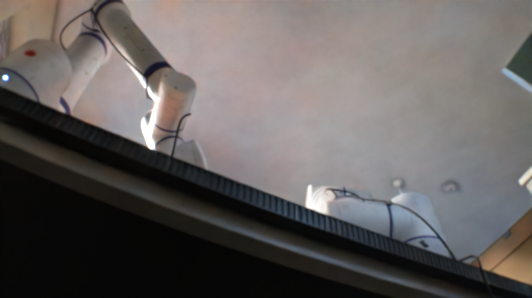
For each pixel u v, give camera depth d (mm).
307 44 2367
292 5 2229
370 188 3017
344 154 2837
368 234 770
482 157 2801
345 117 2656
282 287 856
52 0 2147
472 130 2666
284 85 2537
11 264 885
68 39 2387
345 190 1660
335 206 1049
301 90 2553
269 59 2436
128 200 651
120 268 850
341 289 854
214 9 2260
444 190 2955
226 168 2959
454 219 3193
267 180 3011
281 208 721
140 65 1109
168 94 1027
